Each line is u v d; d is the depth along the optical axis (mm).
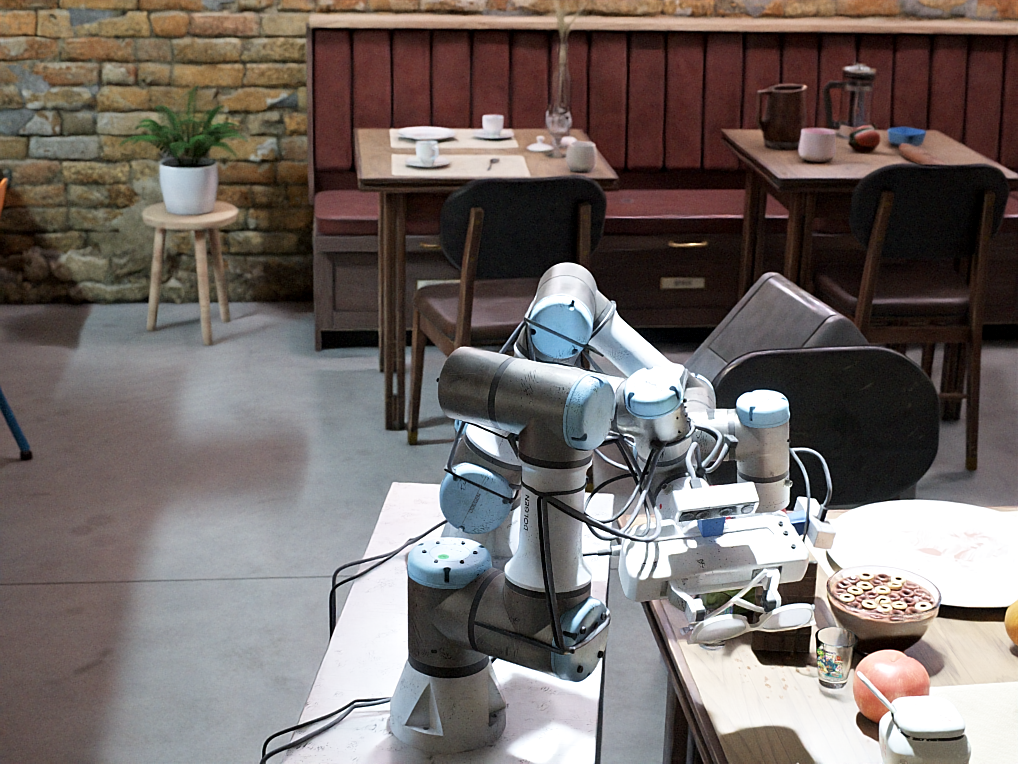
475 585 1724
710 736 1797
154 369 5183
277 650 3497
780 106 4840
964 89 5762
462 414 1675
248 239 5832
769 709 1854
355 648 1983
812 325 2983
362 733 1803
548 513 1648
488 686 1794
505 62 5570
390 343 4632
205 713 3250
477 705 1772
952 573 2176
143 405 4876
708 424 1984
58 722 3205
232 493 4277
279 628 3590
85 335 5491
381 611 2075
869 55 5698
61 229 5751
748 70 5668
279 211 5813
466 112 5590
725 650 1981
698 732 1854
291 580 3811
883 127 5751
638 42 5609
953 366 4837
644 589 1722
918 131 5000
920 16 5829
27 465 4423
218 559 3907
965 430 4831
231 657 3464
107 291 5804
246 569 3860
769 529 1786
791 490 2789
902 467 2807
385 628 2033
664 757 2392
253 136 5729
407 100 5561
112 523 4085
